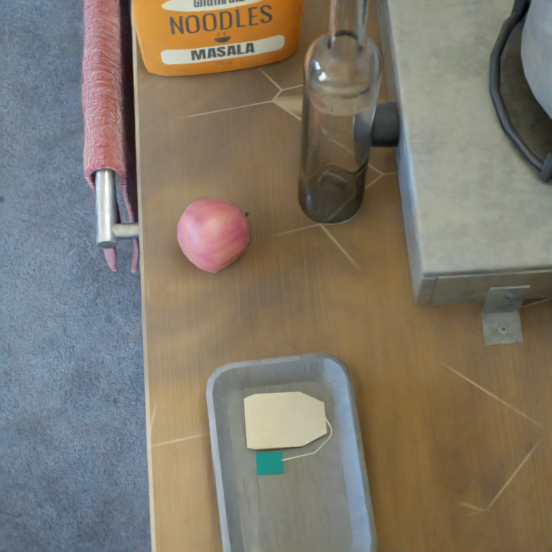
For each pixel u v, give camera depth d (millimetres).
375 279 1087
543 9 954
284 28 1122
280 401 1034
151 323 1071
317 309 1077
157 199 1115
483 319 1071
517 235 1009
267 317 1074
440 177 1028
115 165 1162
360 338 1067
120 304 1966
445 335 1068
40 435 1886
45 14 2166
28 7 2172
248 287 1084
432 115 1050
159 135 1139
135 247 1324
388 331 1069
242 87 1158
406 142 1043
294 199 1115
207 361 1059
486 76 1064
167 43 1114
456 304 1079
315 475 1019
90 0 1233
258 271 1090
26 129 2081
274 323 1072
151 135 1139
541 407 1044
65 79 2117
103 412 1900
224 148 1134
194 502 1014
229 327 1070
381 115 1070
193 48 1122
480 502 1014
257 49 1138
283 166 1128
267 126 1143
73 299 1968
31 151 2066
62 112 2093
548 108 992
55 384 1916
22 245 2003
